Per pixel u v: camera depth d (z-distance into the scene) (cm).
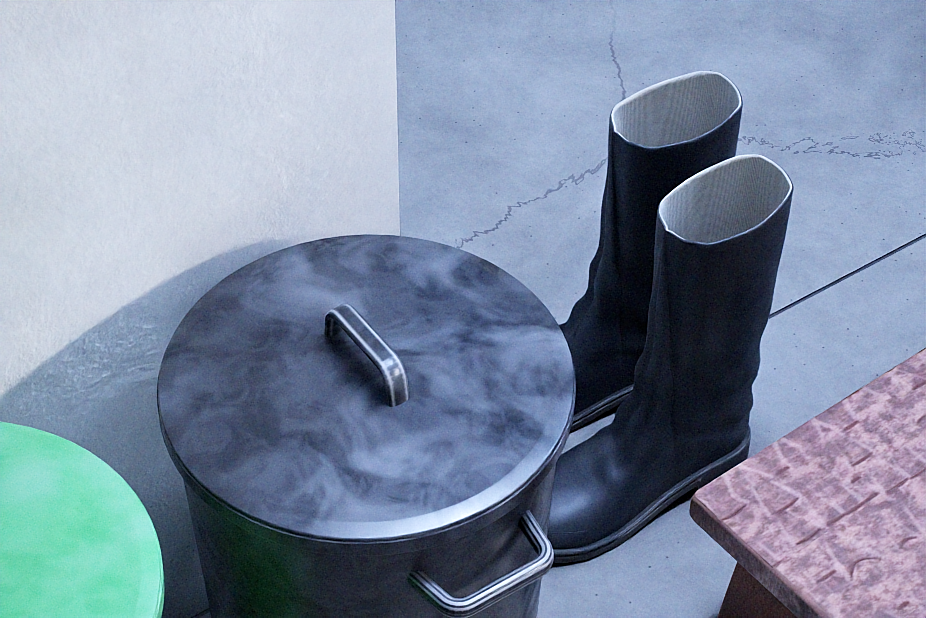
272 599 162.2
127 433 182.8
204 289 177.4
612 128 201.1
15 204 159.5
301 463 156.3
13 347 168.5
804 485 185.1
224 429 158.8
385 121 177.9
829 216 244.8
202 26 159.6
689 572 208.8
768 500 184.0
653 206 204.2
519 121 256.3
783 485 185.1
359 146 177.9
